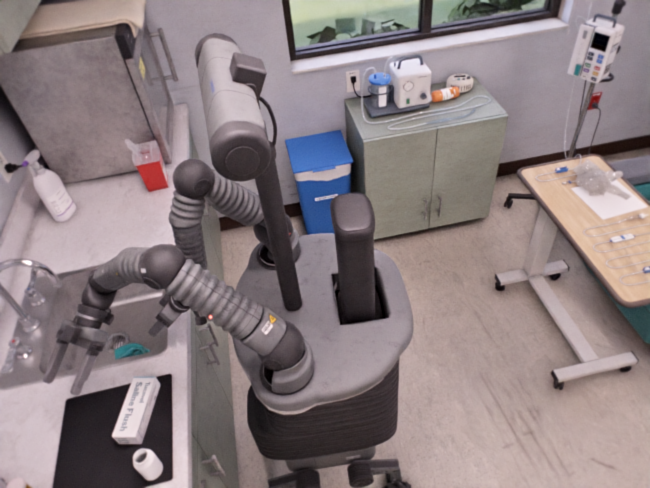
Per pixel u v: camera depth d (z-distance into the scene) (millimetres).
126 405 1284
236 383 2377
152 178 1947
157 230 1823
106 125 1907
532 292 2628
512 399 2222
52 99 1797
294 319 1309
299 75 2546
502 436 2111
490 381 2290
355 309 1292
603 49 2175
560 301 2575
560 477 1981
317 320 1301
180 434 1270
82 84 1782
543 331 2457
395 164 2523
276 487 1801
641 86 3058
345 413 1521
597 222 1902
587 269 2710
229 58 920
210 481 1511
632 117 3218
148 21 2222
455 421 2171
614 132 3276
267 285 1400
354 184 2910
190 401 1364
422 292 2680
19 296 1643
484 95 2604
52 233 1853
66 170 2002
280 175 2954
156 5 2184
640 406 2158
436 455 2075
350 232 1091
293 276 1240
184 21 2254
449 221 2899
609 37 2131
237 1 2242
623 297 1651
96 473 1212
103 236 1821
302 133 2786
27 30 1743
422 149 2493
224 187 1179
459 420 2172
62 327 1209
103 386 1384
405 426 2171
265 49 2418
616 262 1758
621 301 1639
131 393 1307
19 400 1372
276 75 2521
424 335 2490
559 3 2678
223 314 1033
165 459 1224
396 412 1696
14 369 1441
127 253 1048
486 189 2781
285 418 1498
